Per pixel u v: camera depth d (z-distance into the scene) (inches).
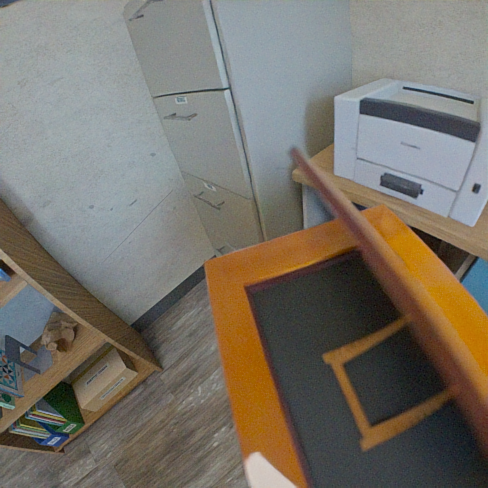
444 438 6.96
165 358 41.06
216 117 21.03
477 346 8.60
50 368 24.50
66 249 28.80
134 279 39.99
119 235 34.61
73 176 25.91
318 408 9.69
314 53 21.97
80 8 16.41
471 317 9.73
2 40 12.63
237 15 14.25
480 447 5.99
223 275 15.46
